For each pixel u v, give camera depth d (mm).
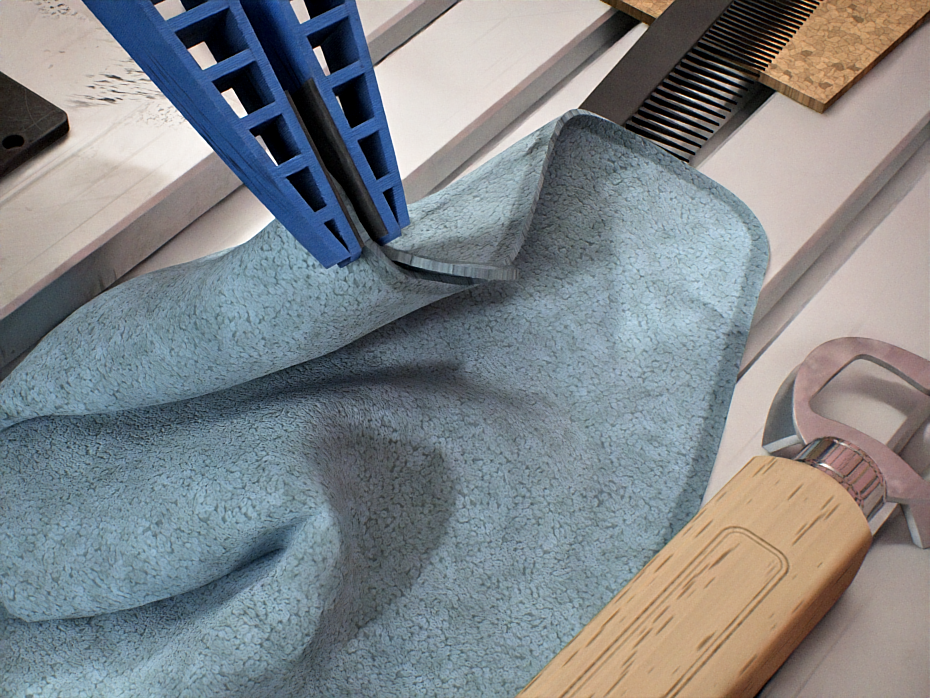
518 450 345
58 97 415
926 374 361
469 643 324
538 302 383
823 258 414
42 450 346
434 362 370
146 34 272
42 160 399
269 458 310
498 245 350
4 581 323
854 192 414
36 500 332
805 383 357
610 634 297
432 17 480
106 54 427
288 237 294
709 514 317
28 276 372
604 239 392
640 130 422
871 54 445
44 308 376
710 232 400
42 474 339
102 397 334
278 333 305
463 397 350
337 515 303
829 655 323
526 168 372
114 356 329
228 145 277
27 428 353
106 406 336
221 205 413
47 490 334
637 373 371
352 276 289
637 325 379
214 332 310
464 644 324
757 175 418
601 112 425
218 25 279
